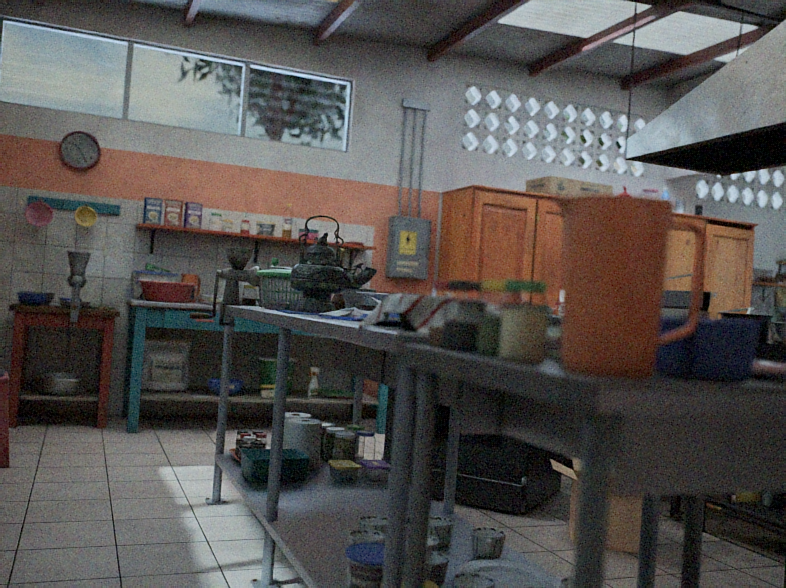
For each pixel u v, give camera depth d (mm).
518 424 1430
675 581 2897
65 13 5534
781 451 1145
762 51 3762
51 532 2951
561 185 6470
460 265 6236
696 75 7163
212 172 5928
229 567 2711
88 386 5618
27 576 2498
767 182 8054
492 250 6180
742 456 1117
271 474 2554
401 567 1587
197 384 5904
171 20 5804
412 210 6546
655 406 982
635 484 1047
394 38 6356
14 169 5424
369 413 6423
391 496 1587
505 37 6236
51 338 5523
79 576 2530
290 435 3361
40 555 2697
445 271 6487
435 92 6613
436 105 6618
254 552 2887
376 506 2819
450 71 6663
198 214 5761
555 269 6400
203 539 2996
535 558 3052
